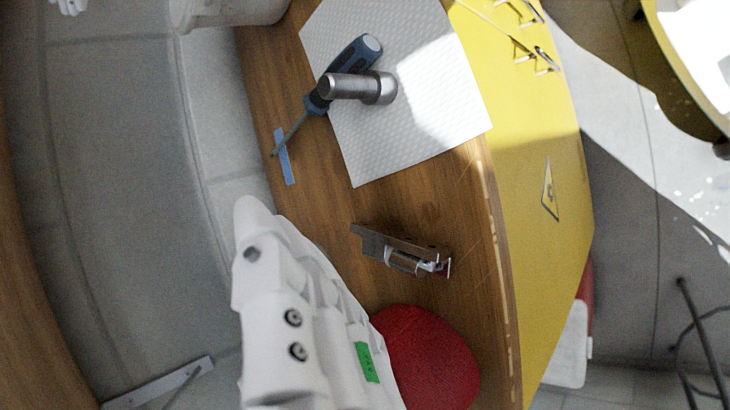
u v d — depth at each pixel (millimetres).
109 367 268
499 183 253
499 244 211
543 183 363
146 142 326
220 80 400
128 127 309
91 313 264
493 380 242
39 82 221
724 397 315
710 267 581
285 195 417
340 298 81
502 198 255
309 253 84
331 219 350
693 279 627
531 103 373
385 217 284
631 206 744
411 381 209
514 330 227
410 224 263
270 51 346
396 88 226
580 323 622
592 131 775
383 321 269
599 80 707
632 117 671
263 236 59
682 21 333
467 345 254
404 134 237
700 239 595
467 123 195
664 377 700
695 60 342
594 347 929
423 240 243
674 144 599
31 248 220
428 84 207
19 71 202
